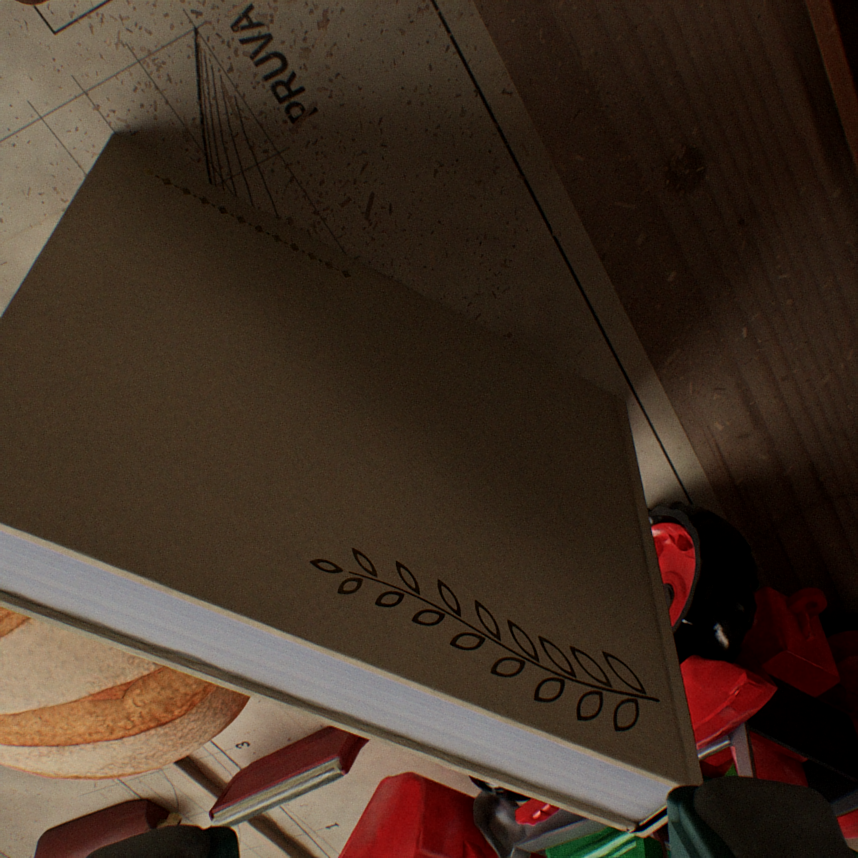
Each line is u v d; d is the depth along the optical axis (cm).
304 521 31.9
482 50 38.7
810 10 36.6
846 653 57.3
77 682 48.1
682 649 45.6
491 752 32.4
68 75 39.6
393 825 61.8
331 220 43.3
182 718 51.5
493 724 31.4
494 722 31.4
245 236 41.0
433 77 39.4
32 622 46.4
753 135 40.6
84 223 36.1
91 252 35.2
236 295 38.0
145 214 38.4
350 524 32.9
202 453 31.5
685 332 46.5
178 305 35.8
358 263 44.3
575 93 39.7
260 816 72.9
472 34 38.3
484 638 32.6
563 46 38.6
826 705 51.5
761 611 51.8
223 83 39.7
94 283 34.2
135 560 27.5
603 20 37.9
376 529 33.4
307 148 41.3
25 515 26.6
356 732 31.5
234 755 68.2
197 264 38.0
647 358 47.4
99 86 39.8
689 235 43.4
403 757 68.0
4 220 43.6
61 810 72.9
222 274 38.4
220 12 38.0
